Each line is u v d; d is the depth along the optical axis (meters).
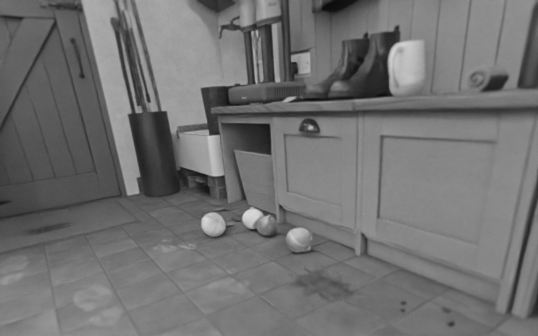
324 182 1.164
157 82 2.035
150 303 0.929
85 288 1.030
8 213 1.808
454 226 0.827
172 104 2.118
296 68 1.645
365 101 0.893
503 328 0.735
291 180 1.312
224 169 1.731
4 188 1.770
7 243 1.431
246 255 1.176
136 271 1.116
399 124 0.864
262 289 0.958
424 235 0.893
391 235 0.982
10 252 1.345
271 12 1.355
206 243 1.301
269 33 1.536
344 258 1.103
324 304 0.870
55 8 1.685
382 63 1.069
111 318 0.870
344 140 1.029
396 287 0.920
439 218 0.854
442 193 0.829
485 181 0.741
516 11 0.910
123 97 1.957
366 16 1.268
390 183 0.945
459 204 0.802
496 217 0.735
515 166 0.680
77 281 1.076
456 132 0.755
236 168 1.756
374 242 1.083
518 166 0.676
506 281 0.754
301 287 0.954
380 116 0.903
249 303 0.896
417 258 0.966
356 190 1.048
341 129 1.027
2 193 1.771
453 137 0.763
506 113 0.668
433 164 0.828
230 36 2.057
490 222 0.748
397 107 0.822
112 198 2.079
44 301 0.973
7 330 0.851
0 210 1.786
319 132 1.106
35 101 1.762
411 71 0.846
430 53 1.117
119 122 1.981
